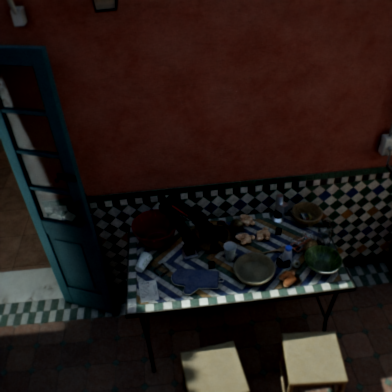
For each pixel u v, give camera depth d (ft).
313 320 9.894
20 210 13.738
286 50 7.253
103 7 5.857
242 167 8.748
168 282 7.941
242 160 8.636
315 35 7.128
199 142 8.263
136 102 7.594
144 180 8.704
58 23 6.581
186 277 7.915
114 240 9.656
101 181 8.610
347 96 7.937
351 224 10.123
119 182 8.671
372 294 10.372
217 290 7.726
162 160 8.440
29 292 10.992
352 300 10.272
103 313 10.375
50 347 9.660
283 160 8.740
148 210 9.196
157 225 8.998
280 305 10.295
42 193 8.646
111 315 10.315
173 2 6.570
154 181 8.746
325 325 8.828
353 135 8.517
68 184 7.821
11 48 6.273
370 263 11.158
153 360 8.903
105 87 7.352
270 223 9.074
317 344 7.827
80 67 7.077
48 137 7.850
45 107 6.813
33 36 6.663
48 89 6.564
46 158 8.132
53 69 7.046
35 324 10.186
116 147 8.142
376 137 8.605
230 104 7.810
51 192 8.139
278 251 8.414
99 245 8.925
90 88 7.334
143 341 9.696
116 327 10.035
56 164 8.242
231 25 6.891
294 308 10.200
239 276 7.739
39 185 8.240
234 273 8.027
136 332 9.898
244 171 8.818
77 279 9.837
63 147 7.262
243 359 9.206
